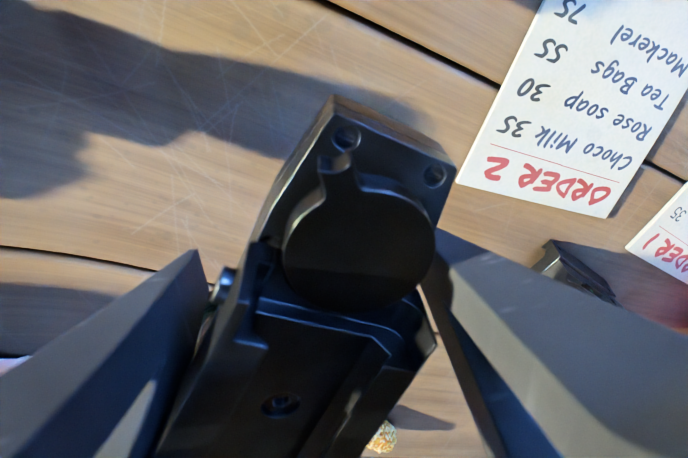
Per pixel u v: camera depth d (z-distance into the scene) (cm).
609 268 22.4
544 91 16.1
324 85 14.3
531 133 16.8
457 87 15.5
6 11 11.1
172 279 6.0
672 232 22.0
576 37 15.4
